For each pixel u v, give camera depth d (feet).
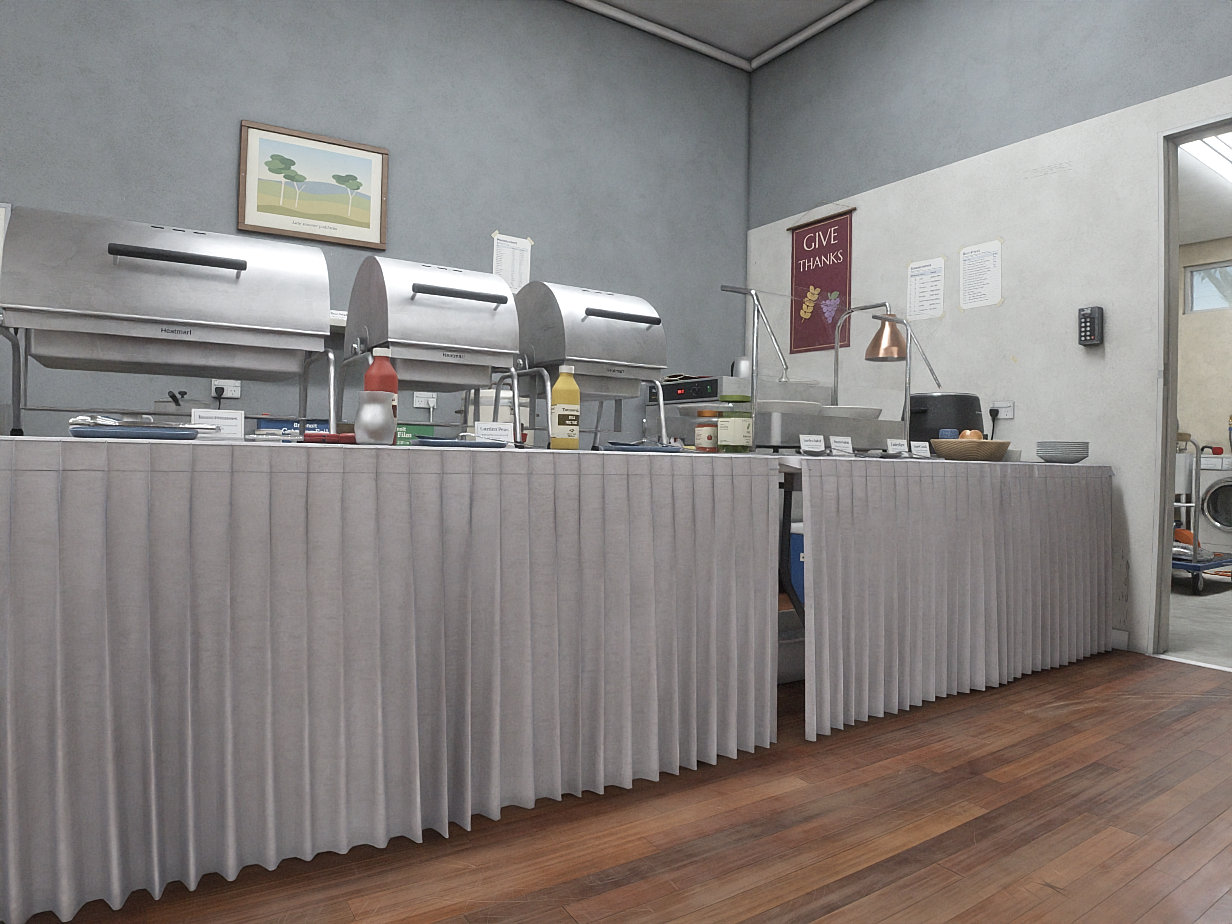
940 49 11.949
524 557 4.984
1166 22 9.113
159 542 3.862
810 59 14.368
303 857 4.194
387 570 4.508
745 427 6.236
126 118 9.793
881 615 6.895
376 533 4.435
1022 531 8.365
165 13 9.986
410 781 4.496
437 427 12.314
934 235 12.075
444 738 4.555
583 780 5.247
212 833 4.006
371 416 4.567
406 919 3.742
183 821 3.883
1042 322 10.570
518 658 4.987
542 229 13.261
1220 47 8.608
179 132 10.153
